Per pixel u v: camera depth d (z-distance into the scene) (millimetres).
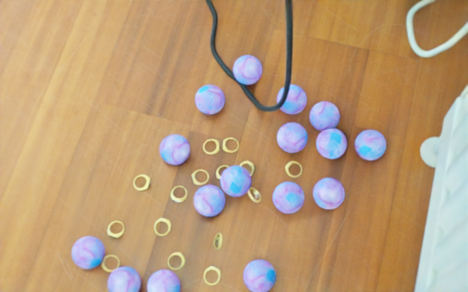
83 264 725
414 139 797
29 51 857
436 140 784
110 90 833
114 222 767
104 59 849
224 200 753
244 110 817
